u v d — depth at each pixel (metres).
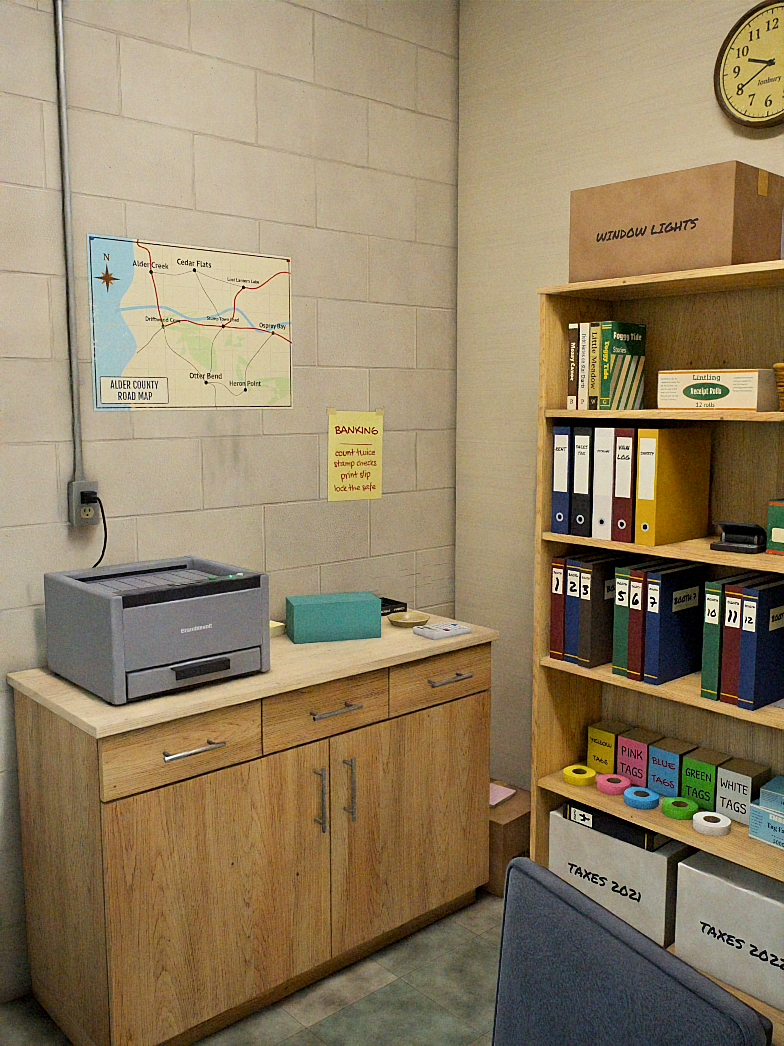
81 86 2.334
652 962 1.097
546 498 2.656
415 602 3.258
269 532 2.830
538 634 2.693
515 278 3.049
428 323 3.174
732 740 2.604
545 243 2.947
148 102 2.452
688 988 1.050
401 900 2.634
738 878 2.366
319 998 2.449
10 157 2.239
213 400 2.659
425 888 2.694
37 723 2.257
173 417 2.585
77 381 2.375
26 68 2.244
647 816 2.507
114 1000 2.071
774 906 2.249
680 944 2.460
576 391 2.577
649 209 2.333
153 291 2.509
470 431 3.256
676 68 2.566
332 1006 2.416
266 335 2.754
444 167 3.154
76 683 2.228
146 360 2.515
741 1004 1.009
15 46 2.223
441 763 2.687
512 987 1.304
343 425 2.974
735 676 2.280
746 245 2.236
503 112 3.027
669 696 2.394
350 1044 2.275
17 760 2.384
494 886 2.951
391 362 3.082
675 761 2.601
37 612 2.388
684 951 2.453
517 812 2.989
